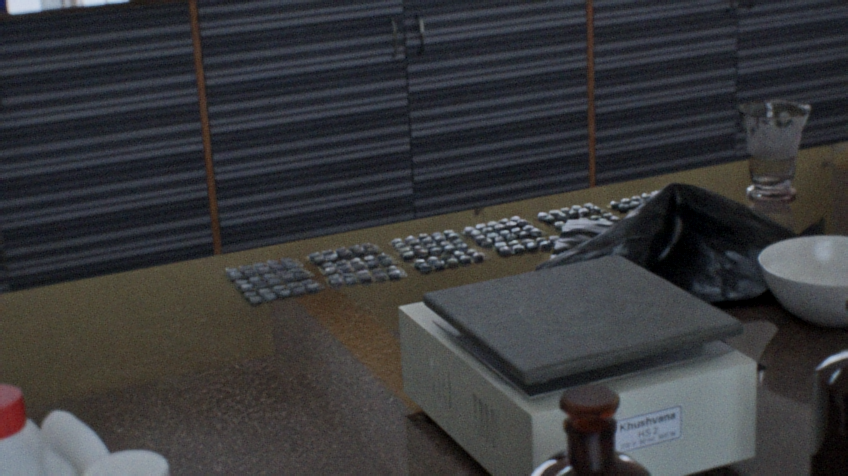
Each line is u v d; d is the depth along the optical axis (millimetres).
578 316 1186
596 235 1747
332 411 1332
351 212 4250
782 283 1428
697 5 4537
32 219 3882
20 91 3782
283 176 4135
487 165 4390
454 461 1225
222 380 1412
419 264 1694
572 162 4507
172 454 1265
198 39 3933
